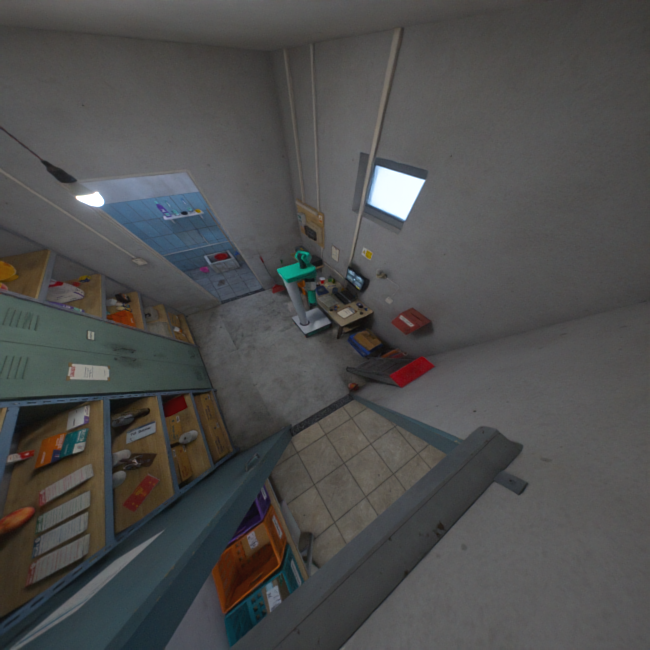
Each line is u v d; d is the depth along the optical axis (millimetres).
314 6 492
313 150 1339
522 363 602
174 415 1573
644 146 439
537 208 636
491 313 1001
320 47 881
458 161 728
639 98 413
